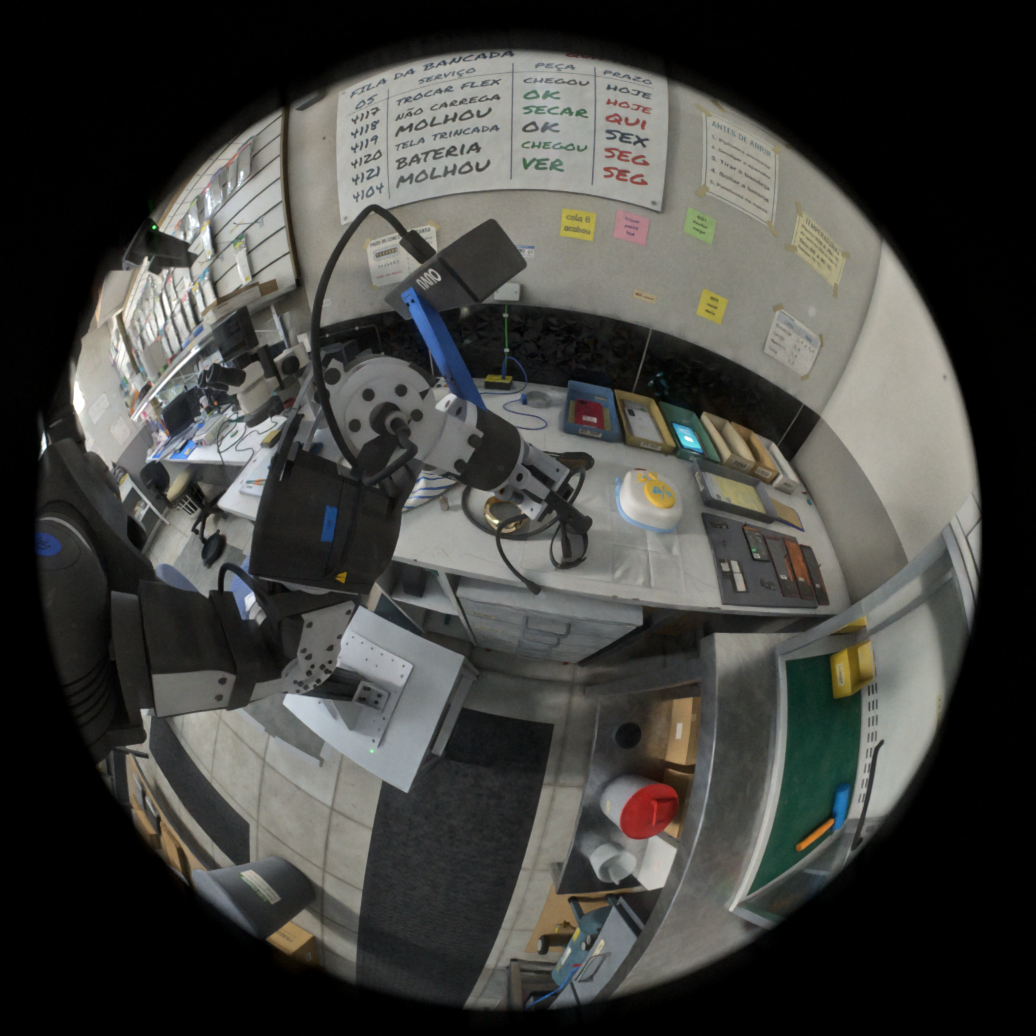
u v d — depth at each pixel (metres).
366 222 0.322
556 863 0.509
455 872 0.475
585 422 0.564
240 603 0.670
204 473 1.562
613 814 0.455
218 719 0.653
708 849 0.111
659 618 0.486
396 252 0.412
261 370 0.307
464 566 0.373
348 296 0.510
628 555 0.385
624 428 0.543
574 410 0.608
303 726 0.791
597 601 0.533
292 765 0.659
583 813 0.545
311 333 0.067
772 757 0.172
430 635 1.111
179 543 1.276
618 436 0.562
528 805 0.696
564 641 0.703
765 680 0.251
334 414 0.097
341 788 0.656
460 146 0.158
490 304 0.530
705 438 0.562
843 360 0.242
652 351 0.537
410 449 0.090
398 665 0.602
